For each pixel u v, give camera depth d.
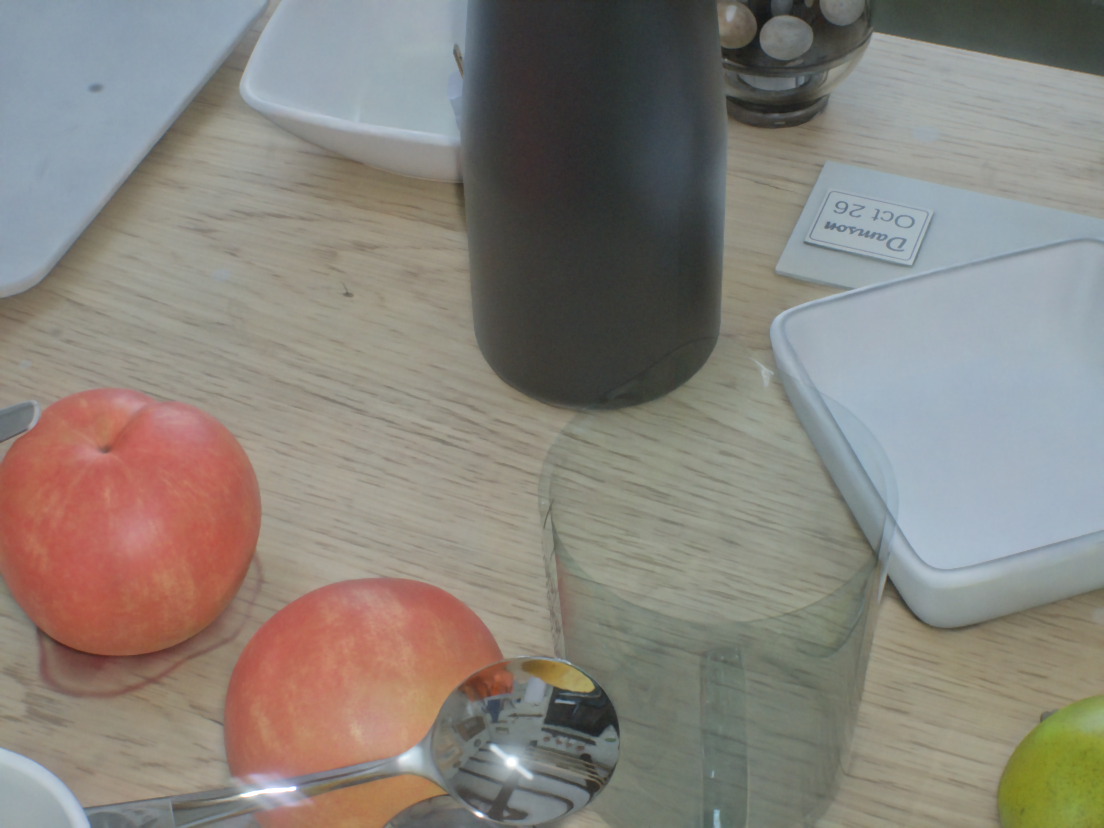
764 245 0.814
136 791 0.644
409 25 0.895
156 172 0.855
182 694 0.670
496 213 0.701
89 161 0.833
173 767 0.650
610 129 0.664
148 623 0.644
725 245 0.814
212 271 0.812
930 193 0.829
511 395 0.760
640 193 0.681
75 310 0.798
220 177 0.852
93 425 0.652
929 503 0.692
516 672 0.568
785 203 0.831
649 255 0.700
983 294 0.721
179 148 0.866
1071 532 0.681
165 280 0.809
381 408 0.757
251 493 0.660
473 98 0.685
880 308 0.711
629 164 0.673
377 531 0.716
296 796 0.560
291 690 0.571
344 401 0.760
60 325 0.793
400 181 0.847
